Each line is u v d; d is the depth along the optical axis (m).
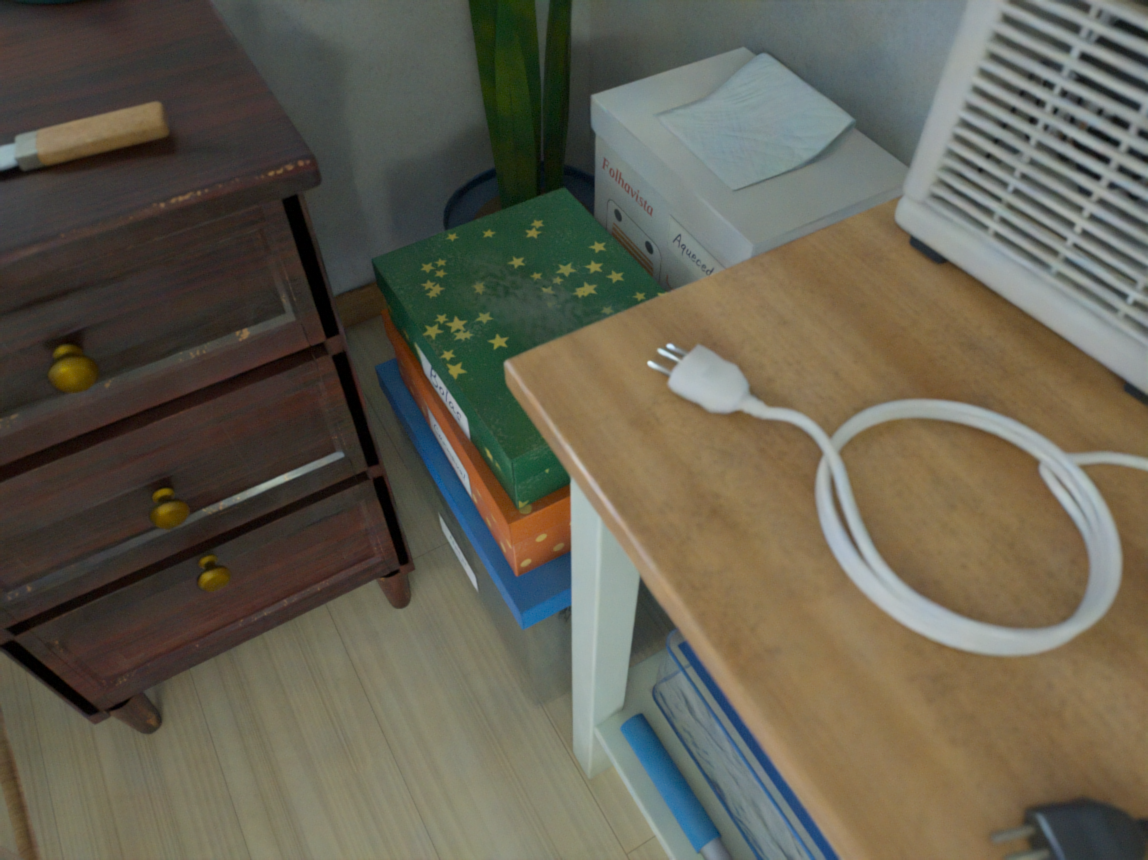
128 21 0.729
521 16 1.131
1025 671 0.408
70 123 0.605
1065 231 0.487
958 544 0.451
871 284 0.573
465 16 1.266
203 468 0.806
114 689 0.971
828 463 0.467
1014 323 0.551
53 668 0.890
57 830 1.030
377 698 1.132
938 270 0.582
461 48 1.299
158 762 1.080
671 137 0.889
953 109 0.509
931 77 0.853
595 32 1.382
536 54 1.176
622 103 0.928
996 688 0.403
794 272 0.580
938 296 0.566
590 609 0.712
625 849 1.020
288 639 1.182
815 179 0.846
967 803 0.371
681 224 0.888
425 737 1.101
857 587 0.435
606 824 1.037
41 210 0.572
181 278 0.660
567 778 1.070
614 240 0.928
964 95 0.501
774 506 0.465
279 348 0.752
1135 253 0.460
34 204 0.576
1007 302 0.563
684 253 0.904
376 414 1.428
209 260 0.664
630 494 0.469
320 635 1.186
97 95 0.658
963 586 0.436
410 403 1.049
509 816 1.043
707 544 0.450
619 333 0.544
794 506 0.465
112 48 0.701
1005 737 0.389
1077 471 0.456
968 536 0.454
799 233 0.810
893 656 0.412
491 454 0.799
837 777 0.378
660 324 0.549
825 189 0.836
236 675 1.150
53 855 1.012
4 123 0.635
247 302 0.704
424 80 1.304
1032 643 0.400
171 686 1.141
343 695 1.134
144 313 0.661
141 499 0.793
